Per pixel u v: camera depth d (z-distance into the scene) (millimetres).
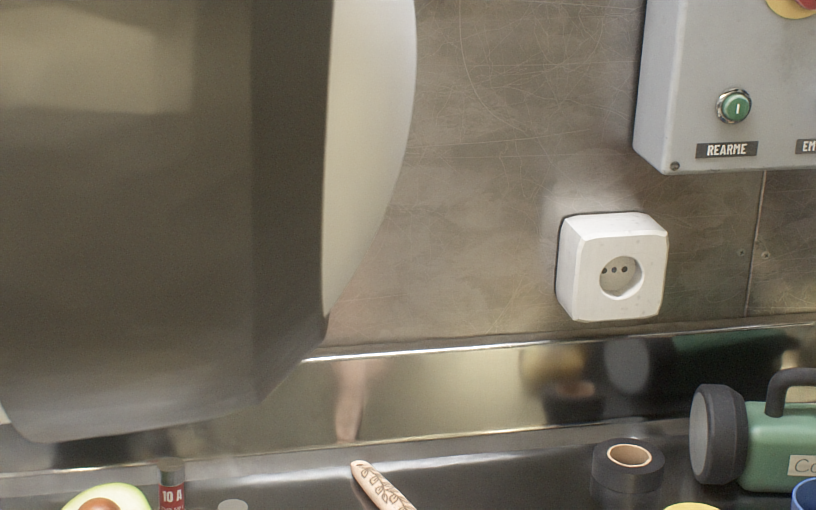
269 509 1181
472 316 1263
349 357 1225
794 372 1211
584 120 1218
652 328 1300
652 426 1320
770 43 1150
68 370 164
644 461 1257
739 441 1198
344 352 1230
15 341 158
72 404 170
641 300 1242
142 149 149
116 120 148
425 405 1260
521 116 1202
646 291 1240
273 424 1230
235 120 151
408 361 1239
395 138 183
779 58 1157
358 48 168
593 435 1305
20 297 154
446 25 1157
